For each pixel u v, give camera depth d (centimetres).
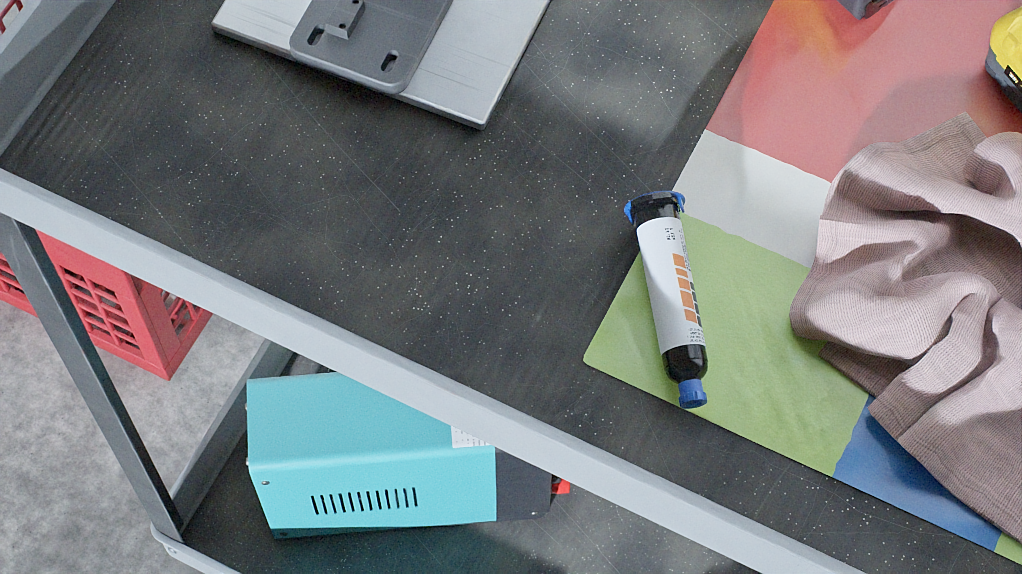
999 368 91.8
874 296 94.2
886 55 105.9
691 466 94.1
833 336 95.4
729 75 105.3
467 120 103.1
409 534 161.5
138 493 147.0
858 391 96.0
